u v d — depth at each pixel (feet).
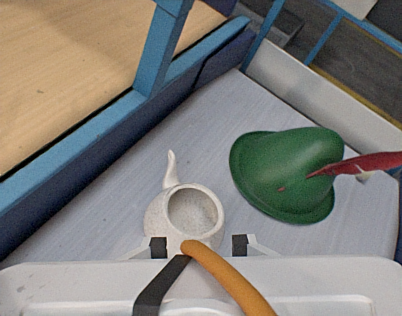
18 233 1.658
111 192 2.027
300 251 2.240
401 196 2.856
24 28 1.982
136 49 2.210
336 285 0.540
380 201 2.791
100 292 0.544
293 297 0.518
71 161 1.635
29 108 1.681
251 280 0.560
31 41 1.941
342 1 2.618
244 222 2.223
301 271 0.579
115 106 1.887
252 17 8.522
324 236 2.381
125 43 2.207
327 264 0.596
